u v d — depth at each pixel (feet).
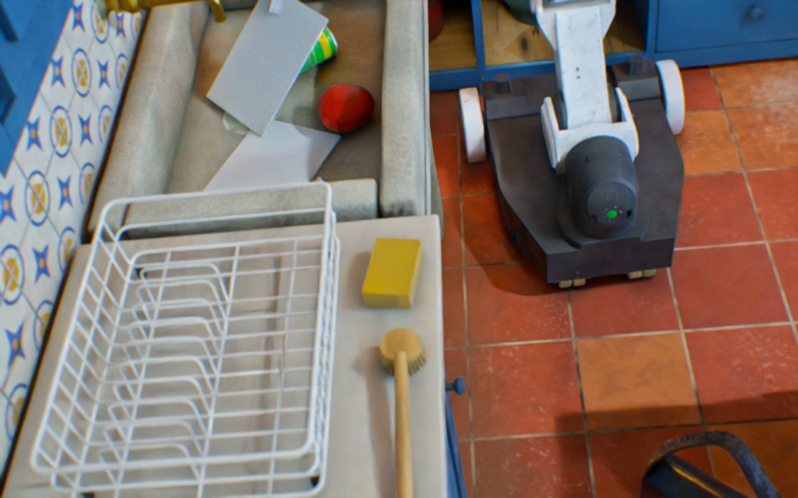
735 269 7.833
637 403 7.138
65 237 4.810
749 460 5.671
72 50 5.069
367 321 4.343
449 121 9.420
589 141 7.310
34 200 4.519
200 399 4.175
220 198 4.985
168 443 3.667
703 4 8.854
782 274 7.744
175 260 4.731
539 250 7.563
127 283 4.567
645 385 7.230
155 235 4.995
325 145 5.807
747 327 7.456
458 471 5.960
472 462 6.986
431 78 9.471
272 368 4.237
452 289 8.050
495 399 7.307
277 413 4.000
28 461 4.074
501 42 9.649
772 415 6.942
